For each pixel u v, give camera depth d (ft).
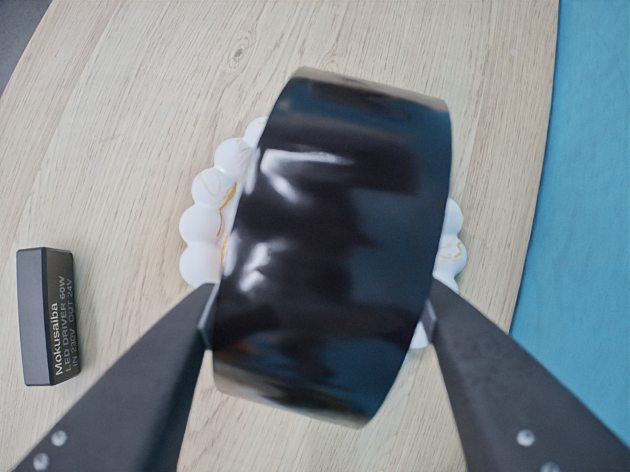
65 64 1.108
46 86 1.095
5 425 0.955
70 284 0.996
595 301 0.783
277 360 0.285
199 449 0.981
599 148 0.904
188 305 0.314
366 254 0.257
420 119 0.300
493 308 1.066
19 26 3.898
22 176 1.055
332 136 0.278
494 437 0.189
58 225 1.042
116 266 1.035
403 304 0.257
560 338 0.867
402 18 1.175
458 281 1.071
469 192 1.107
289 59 1.137
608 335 0.710
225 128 1.099
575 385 0.759
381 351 0.267
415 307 0.257
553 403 0.202
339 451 0.997
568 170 1.031
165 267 1.041
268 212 0.262
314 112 0.289
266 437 0.994
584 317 0.804
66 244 1.036
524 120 1.147
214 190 0.939
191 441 0.983
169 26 1.137
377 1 1.179
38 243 1.032
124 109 1.095
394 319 0.260
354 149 0.274
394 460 1.000
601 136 0.904
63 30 1.124
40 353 0.853
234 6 1.155
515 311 1.114
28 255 0.882
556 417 0.193
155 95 1.104
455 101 1.143
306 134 0.277
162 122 1.094
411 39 1.165
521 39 1.189
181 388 0.244
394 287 0.257
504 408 0.204
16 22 3.905
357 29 1.161
